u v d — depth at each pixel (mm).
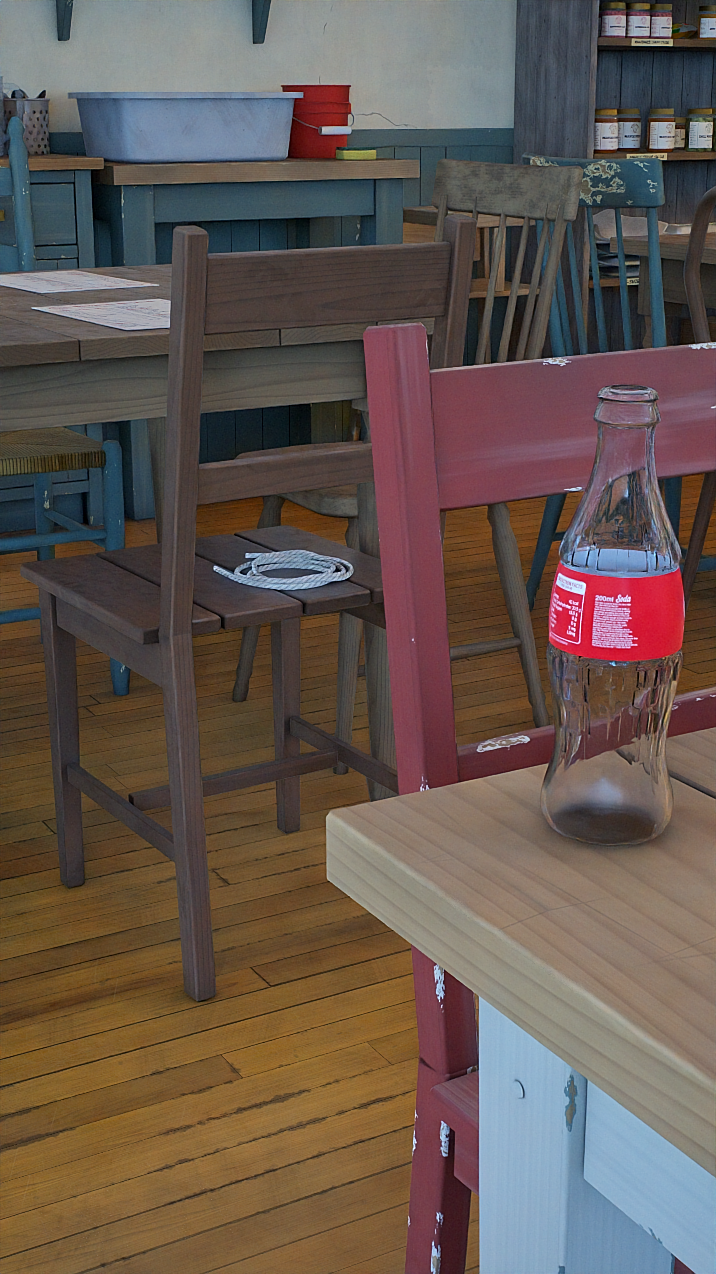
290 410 5221
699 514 3177
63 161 4125
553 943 602
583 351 3403
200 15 4773
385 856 675
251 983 2132
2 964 2180
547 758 1113
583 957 592
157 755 2876
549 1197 695
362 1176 1749
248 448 5184
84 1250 1637
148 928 2275
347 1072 1937
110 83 4698
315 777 2782
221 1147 1798
